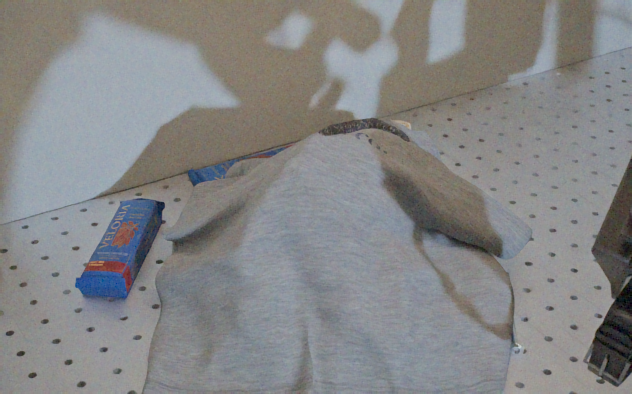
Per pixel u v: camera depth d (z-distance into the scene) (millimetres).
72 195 829
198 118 863
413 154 729
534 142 947
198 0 808
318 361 637
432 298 674
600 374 566
